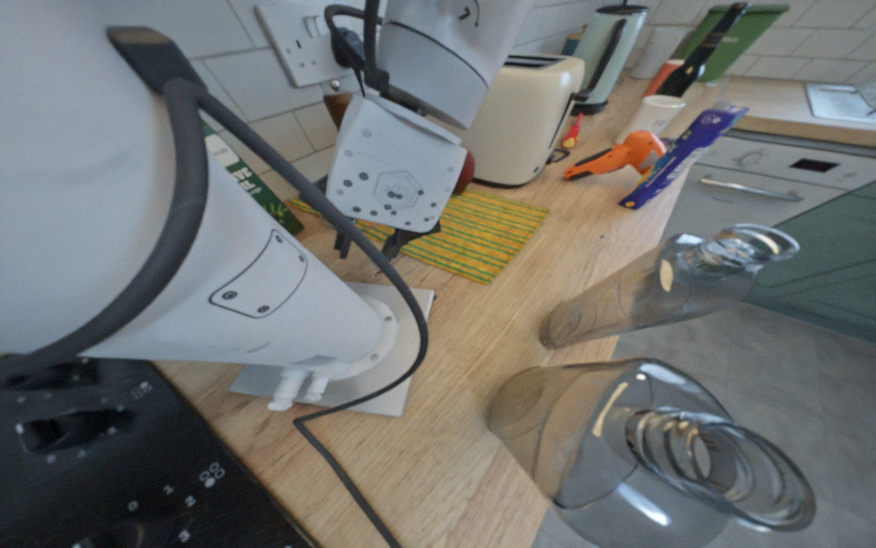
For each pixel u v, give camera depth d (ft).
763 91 2.496
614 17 1.631
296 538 0.528
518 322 0.869
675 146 0.982
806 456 2.717
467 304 0.923
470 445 0.641
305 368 0.618
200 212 0.170
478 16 0.353
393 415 0.661
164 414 0.690
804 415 2.968
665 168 1.042
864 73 2.501
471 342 0.825
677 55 3.005
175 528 0.542
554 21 2.402
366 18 0.280
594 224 1.207
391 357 0.765
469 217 1.245
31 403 0.717
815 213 2.469
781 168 2.305
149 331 0.214
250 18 0.879
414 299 0.335
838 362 3.359
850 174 2.116
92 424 0.652
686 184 2.813
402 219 0.671
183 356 0.285
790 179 2.341
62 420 0.628
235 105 0.993
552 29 2.465
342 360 0.633
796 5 2.379
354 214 0.618
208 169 0.172
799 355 3.433
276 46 0.965
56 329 0.168
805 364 3.353
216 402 0.723
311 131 1.285
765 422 2.931
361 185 0.557
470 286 0.978
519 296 0.941
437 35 0.364
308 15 0.975
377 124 0.465
